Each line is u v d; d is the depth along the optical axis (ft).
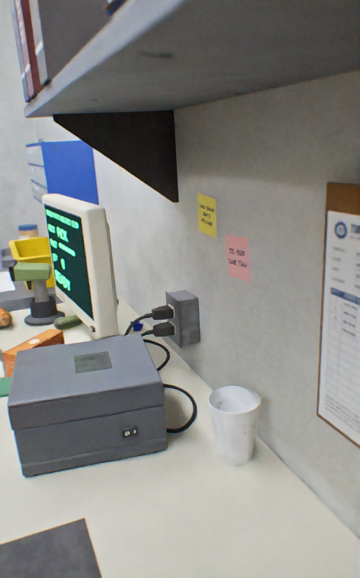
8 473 2.439
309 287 1.981
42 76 1.869
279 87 1.935
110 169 4.708
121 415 2.393
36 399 2.271
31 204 10.467
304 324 2.061
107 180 4.901
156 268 3.878
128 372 2.484
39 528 2.073
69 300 3.760
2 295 5.246
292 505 2.121
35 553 1.915
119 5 1.301
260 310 2.399
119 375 2.457
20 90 9.755
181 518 2.084
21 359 2.710
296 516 2.059
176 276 3.467
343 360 1.775
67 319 4.276
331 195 1.684
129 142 2.941
